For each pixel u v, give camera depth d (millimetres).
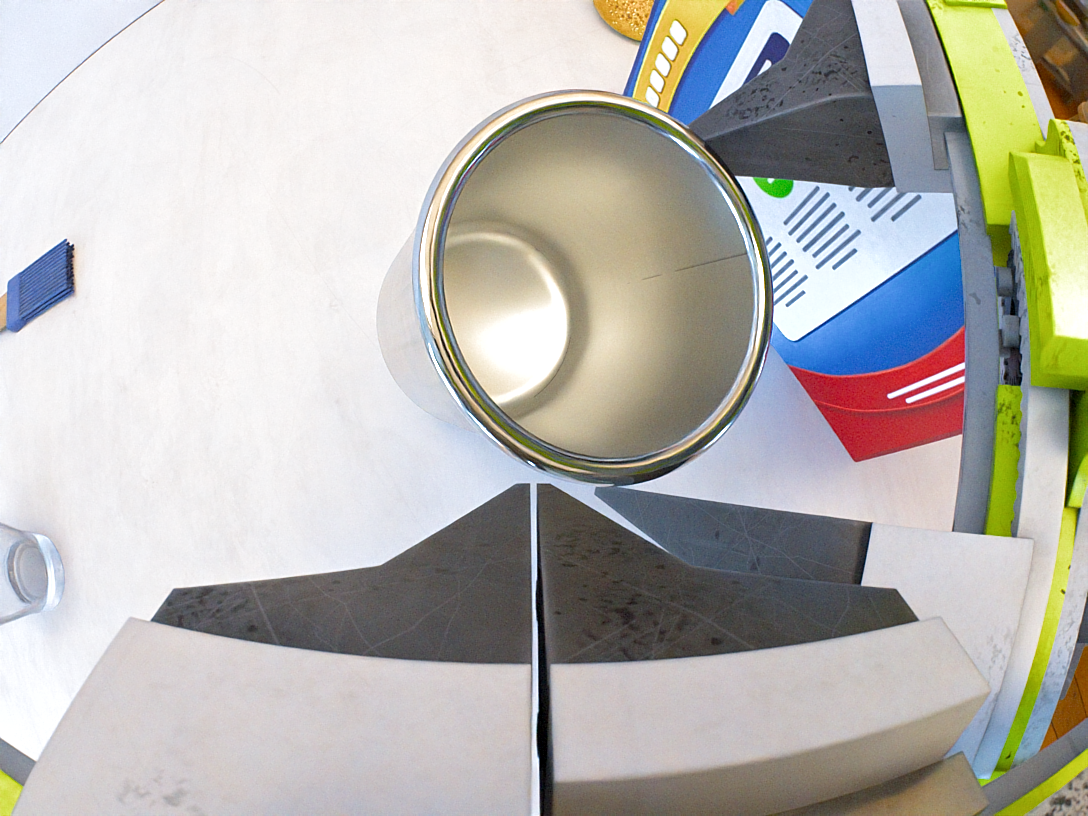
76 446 227
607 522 79
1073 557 56
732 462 258
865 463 265
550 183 154
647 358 162
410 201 272
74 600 210
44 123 267
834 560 77
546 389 208
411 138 280
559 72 300
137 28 291
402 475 243
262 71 285
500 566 63
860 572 74
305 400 246
